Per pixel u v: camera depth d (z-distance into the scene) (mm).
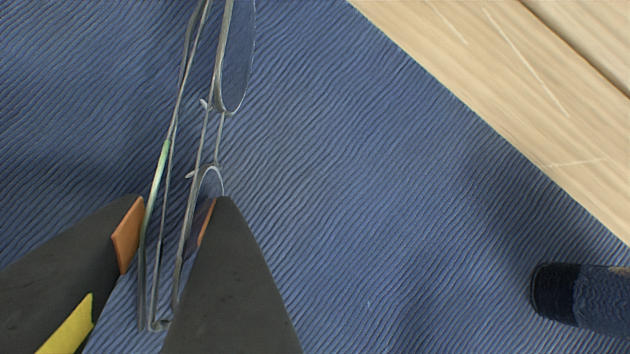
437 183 198
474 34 211
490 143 203
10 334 102
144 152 183
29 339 102
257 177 188
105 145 182
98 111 183
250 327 105
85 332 122
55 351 108
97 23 186
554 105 213
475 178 200
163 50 189
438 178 198
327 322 185
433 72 207
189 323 106
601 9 221
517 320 196
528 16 216
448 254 195
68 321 113
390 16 207
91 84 183
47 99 181
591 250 204
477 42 211
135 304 176
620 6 223
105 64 185
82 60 184
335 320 186
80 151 180
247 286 118
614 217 210
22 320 106
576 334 198
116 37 187
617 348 200
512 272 198
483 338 193
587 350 198
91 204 178
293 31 197
